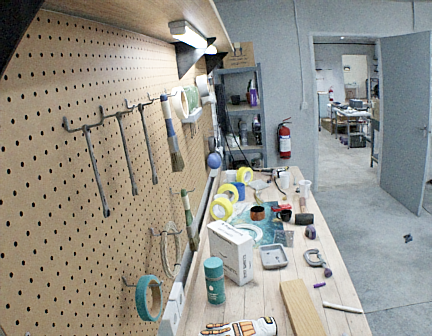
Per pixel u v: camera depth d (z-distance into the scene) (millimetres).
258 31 3373
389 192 3407
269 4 3242
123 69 621
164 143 913
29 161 322
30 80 323
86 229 441
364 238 2643
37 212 330
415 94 2597
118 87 593
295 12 3202
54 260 351
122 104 611
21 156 308
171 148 791
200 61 1806
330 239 1276
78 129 398
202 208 1676
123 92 619
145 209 712
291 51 3384
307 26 3249
